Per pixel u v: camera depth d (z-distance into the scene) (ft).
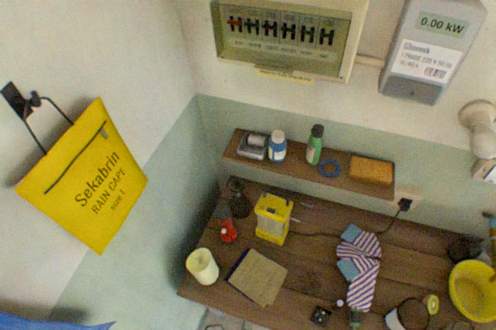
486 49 1.526
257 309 2.650
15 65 0.999
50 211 1.191
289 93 2.313
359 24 1.512
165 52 2.021
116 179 1.545
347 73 1.784
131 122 1.851
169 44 2.042
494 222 2.515
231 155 2.629
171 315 3.344
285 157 2.606
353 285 2.744
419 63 1.580
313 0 1.488
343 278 2.819
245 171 3.495
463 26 1.328
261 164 2.558
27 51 1.035
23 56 1.023
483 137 1.635
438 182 2.574
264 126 2.727
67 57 1.244
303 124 2.543
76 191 1.276
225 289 2.770
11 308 1.163
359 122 2.324
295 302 2.685
